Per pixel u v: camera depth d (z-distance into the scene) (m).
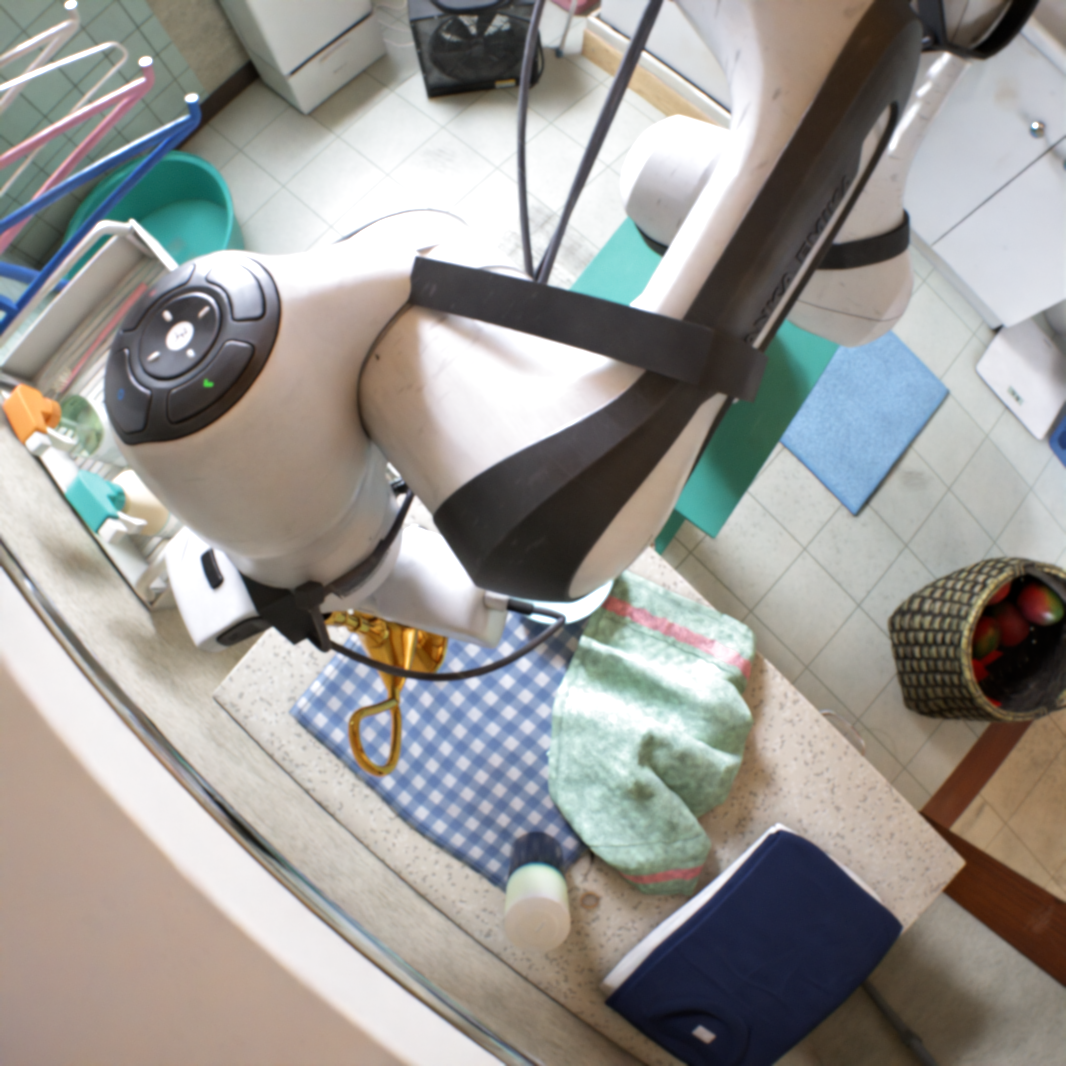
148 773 0.108
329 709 0.650
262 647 0.654
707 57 1.253
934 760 1.441
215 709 0.641
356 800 0.648
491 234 1.485
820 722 0.652
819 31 0.146
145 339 0.181
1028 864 1.429
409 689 0.651
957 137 1.073
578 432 0.200
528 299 0.203
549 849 0.606
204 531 0.221
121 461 0.716
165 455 0.179
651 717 0.636
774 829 0.635
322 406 0.208
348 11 1.284
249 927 0.096
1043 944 0.863
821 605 1.455
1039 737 1.442
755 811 0.648
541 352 0.215
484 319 0.211
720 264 0.178
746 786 0.649
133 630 0.624
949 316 1.482
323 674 0.652
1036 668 1.409
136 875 0.096
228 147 1.496
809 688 1.448
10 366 0.706
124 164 1.384
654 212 0.456
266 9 1.118
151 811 0.100
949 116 1.047
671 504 0.234
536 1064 0.172
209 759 0.560
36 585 0.177
